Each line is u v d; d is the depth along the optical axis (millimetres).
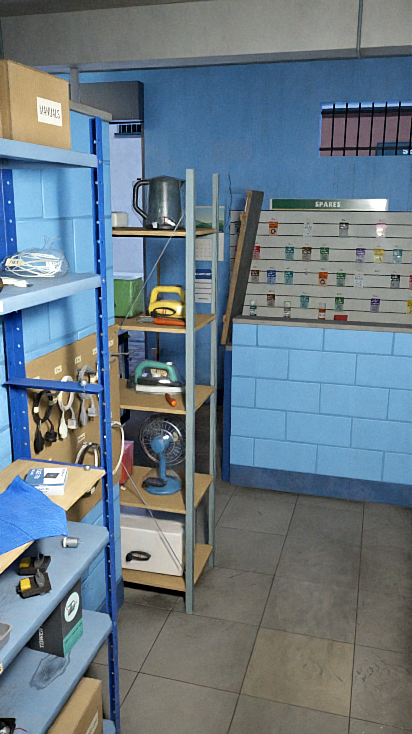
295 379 3835
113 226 2673
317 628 2723
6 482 1704
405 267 5032
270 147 5110
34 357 1977
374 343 3657
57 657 1764
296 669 2482
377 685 2402
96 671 2464
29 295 1323
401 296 5093
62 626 1738
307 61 4876
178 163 5342
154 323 2625
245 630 2707
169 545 2755
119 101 5226
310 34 3340
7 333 1781
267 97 5024
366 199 4986
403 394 3681
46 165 1653
